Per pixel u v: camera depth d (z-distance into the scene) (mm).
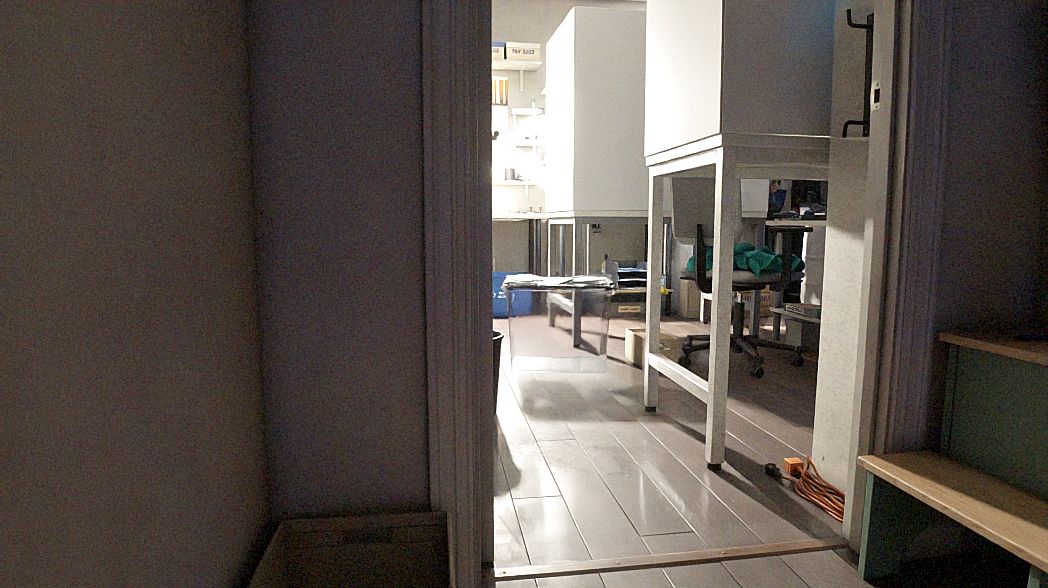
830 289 1546
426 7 951
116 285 534
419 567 1026
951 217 1146
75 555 456
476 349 1073
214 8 782
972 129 1131
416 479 1055
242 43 902
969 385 1092
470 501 1064
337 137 972
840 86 1485
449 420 1041
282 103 954
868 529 1133
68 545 448
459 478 1054
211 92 774
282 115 956
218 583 764
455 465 1050
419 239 1009
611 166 3241
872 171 1204
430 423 1029
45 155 431
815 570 1183
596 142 3213
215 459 771
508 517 1418
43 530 419
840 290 1507
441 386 1030
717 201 1616
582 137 3198
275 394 1004
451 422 1042
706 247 2952
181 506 661
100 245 507
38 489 415
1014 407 999
